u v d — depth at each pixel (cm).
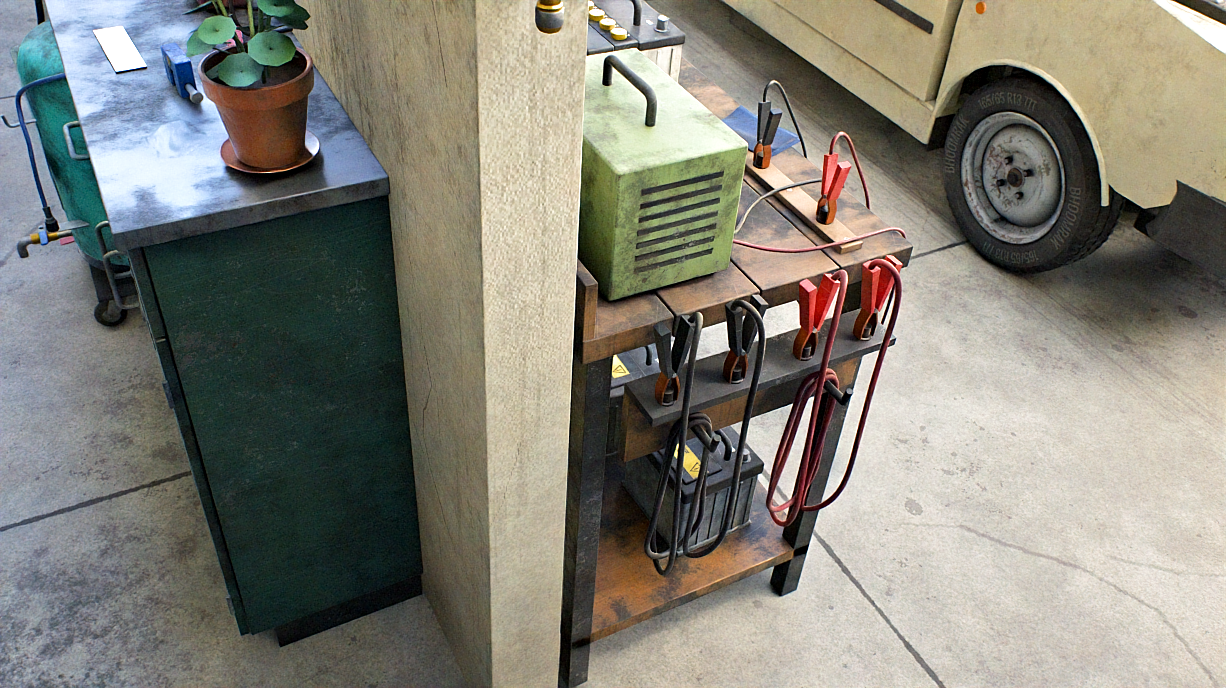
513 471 139.5
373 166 143.0
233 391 152.2
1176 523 230.3
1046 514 229.9
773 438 242.6
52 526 210.5
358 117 148.3
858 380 260.0
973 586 213.6
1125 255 310.5
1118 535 226.6
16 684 184.0
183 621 195.7
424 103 118.2
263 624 186.0
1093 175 263.2
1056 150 270.1
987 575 216.0
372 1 126.1
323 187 138.3
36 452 225.1
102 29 168.6
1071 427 251.8
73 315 259.9
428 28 109.9
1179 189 240.4
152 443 229.2
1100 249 312.1
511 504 143.5
